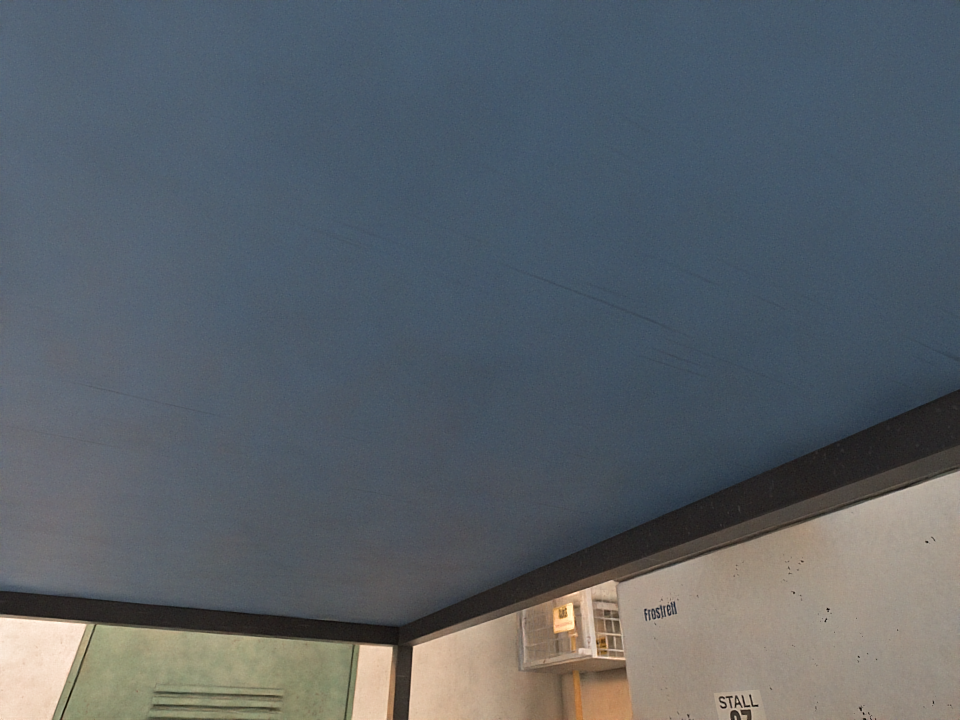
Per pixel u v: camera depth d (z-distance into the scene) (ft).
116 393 1.556
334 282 1.172
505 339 1.334
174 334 1.327
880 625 2.544
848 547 2.758
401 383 1.502
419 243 1.078
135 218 1.032
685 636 3.515
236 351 1.383
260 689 6.122
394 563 3.029
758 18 0.739
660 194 0.978
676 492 2.140
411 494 2.178
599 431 1.725
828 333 1.305
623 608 4.082
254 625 4.232
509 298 1.210
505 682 7.381
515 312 1.250
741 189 0.968
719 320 1.268
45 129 0.882
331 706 6.364
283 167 0.937
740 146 0.898
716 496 2.127
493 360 1.408
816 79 0.807
